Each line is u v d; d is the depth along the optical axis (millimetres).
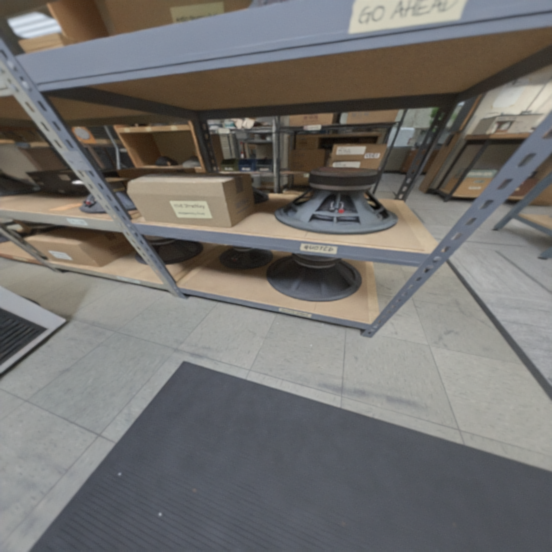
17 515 394
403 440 486
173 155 2286
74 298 970
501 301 915
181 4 372
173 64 287
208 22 247
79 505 403
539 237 1538
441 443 480
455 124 2519
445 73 405
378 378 618
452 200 2606
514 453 464
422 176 4687
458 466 445
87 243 939
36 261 1132
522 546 355
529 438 487
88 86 455
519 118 1906
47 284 1075
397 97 588
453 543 359
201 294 867
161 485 425
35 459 465
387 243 446
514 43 288
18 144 3543
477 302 910
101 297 974
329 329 786
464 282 1041
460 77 430
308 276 824
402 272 1135
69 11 1393
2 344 626
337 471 440
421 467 444
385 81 449
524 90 2022
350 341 737
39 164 3734
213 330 789
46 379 628
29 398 580
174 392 588
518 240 1494
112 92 501
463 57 332
